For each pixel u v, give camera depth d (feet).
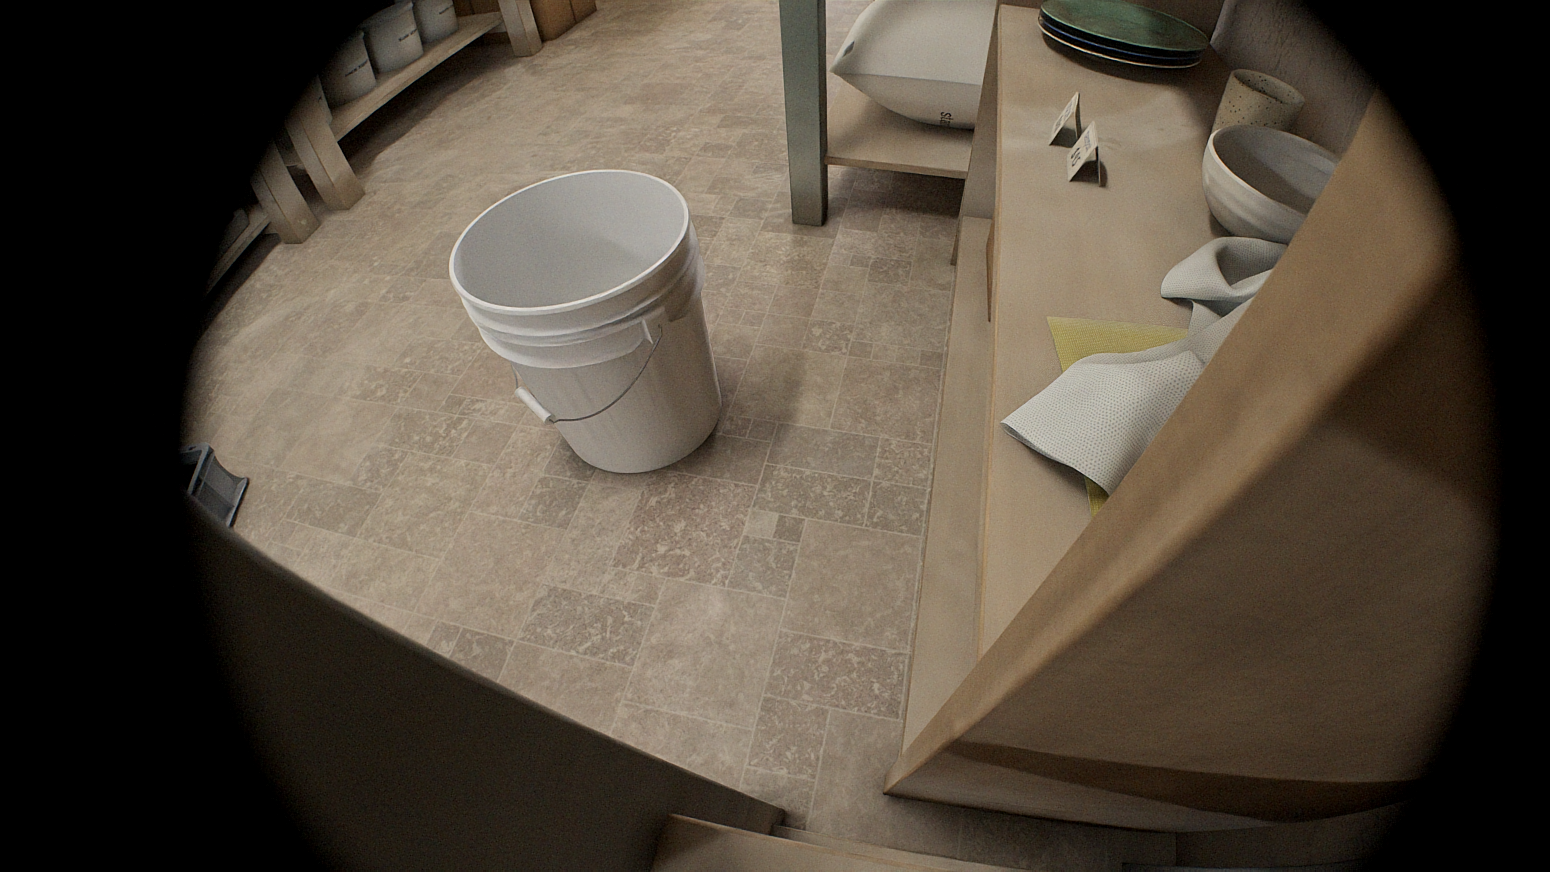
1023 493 1.025
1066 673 0.498
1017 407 1.136
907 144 3.974
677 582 2.656
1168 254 1.434
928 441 3.121
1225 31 2.498
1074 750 0.798
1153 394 0.968
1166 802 1.189
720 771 2.213
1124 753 0.768
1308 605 0.320
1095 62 2.187
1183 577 0.317
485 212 2.347
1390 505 0.230
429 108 5.666
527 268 2.664
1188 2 2.383
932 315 3.682
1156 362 0.979
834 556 2.736
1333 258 0.191
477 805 0.311
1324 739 0.577
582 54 6.322
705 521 2.835
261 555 0.173
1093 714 0.606
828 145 3.952
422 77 6.277
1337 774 0.745
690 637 2.513
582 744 0.440
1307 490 0.234
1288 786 0.861
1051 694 0.564
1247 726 0.565
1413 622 0.316
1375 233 0.168
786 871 0.651
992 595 0.918
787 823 2.113
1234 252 1.303
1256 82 1.622
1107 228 1.488
